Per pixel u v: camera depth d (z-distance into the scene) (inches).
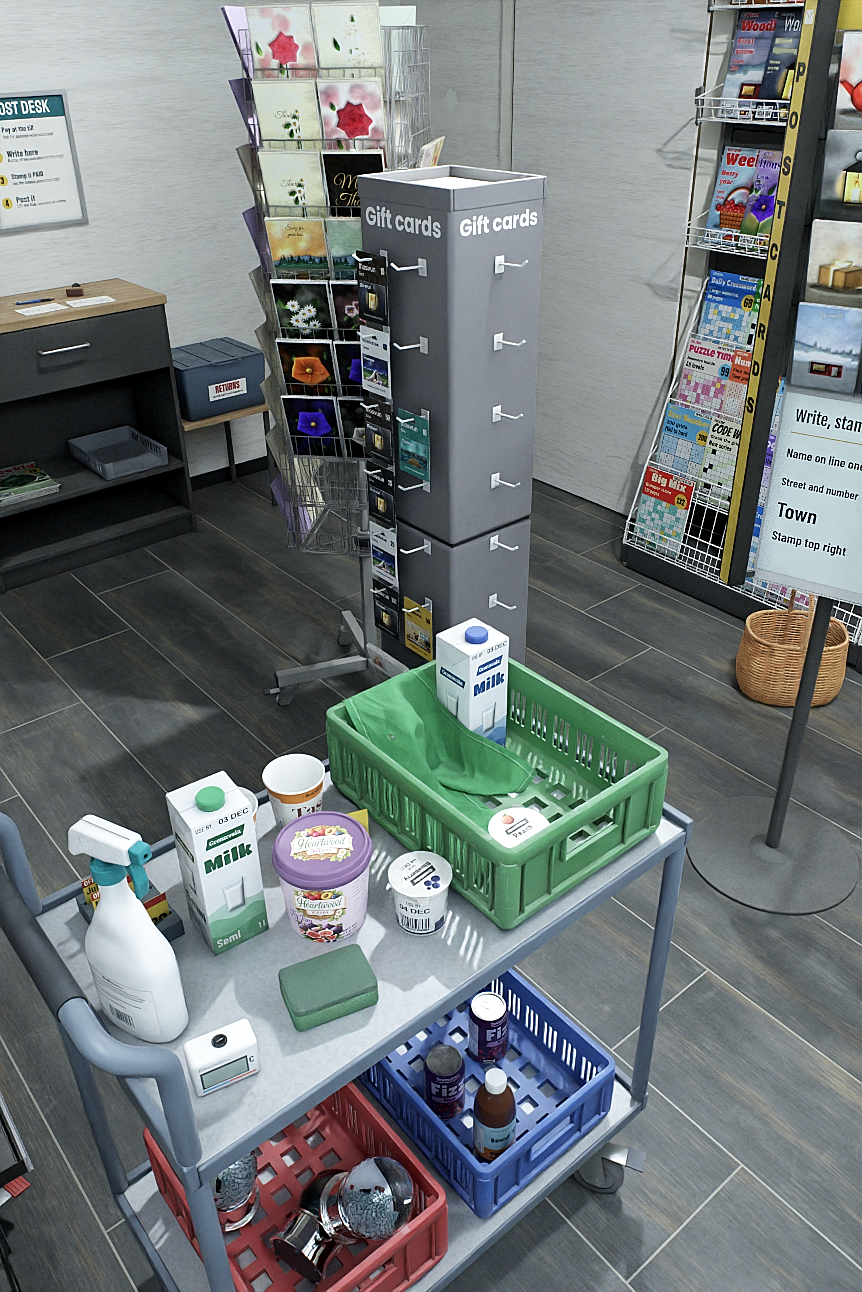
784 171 62.06
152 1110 37.95
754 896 89.05
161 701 117.43
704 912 88.06
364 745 49.60
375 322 78.52
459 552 83.98
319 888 43.09
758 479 71.87
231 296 161.67
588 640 127.36
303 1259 52.72
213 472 172.25
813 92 58.90
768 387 68.27
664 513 137.81
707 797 101.15
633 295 142.73
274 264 88.22
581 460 162.15
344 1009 41.74
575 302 151.58
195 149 148.50
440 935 45.70
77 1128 71.59
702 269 133.22
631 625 130.34
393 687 53.35
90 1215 66.23
